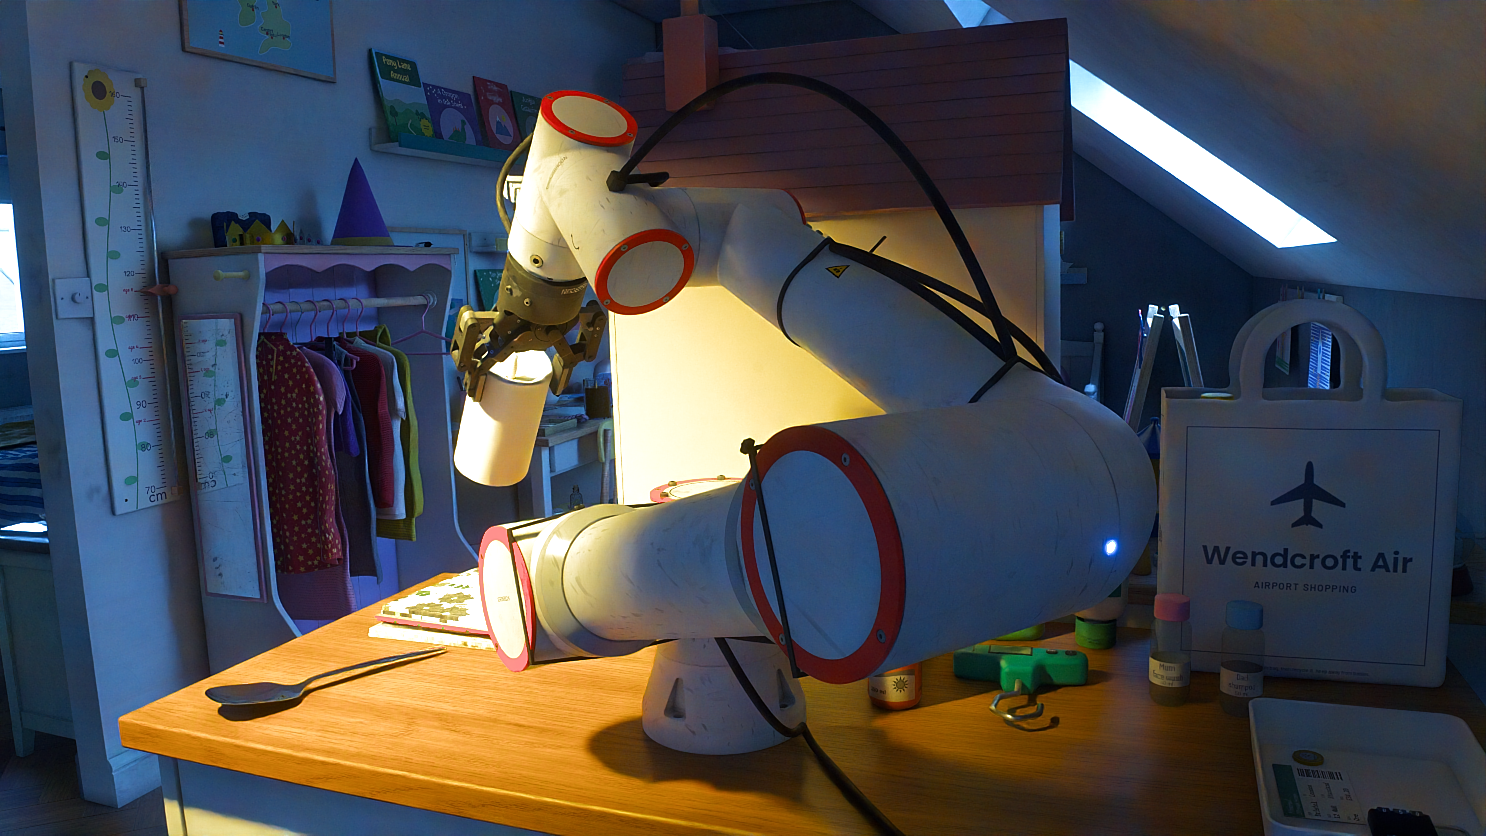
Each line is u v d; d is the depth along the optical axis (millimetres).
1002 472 463
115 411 2288
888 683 946
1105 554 492
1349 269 2052
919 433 464
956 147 1232
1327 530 950
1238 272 4171
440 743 912
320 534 2434
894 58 1325
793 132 1323
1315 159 1314
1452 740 787
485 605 863
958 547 437
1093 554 486
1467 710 886
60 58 2153
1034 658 990
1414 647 938
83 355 2225
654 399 1384
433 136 3266
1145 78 1597
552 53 4055
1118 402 4402
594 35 4369
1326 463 943
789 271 744
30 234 2150
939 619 439
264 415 2453
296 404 2415
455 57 3471
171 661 2445
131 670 2341
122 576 2320
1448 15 637
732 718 876
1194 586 999
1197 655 1006
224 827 991
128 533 2335
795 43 4695
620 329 1389
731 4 4628
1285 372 3080
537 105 3936
